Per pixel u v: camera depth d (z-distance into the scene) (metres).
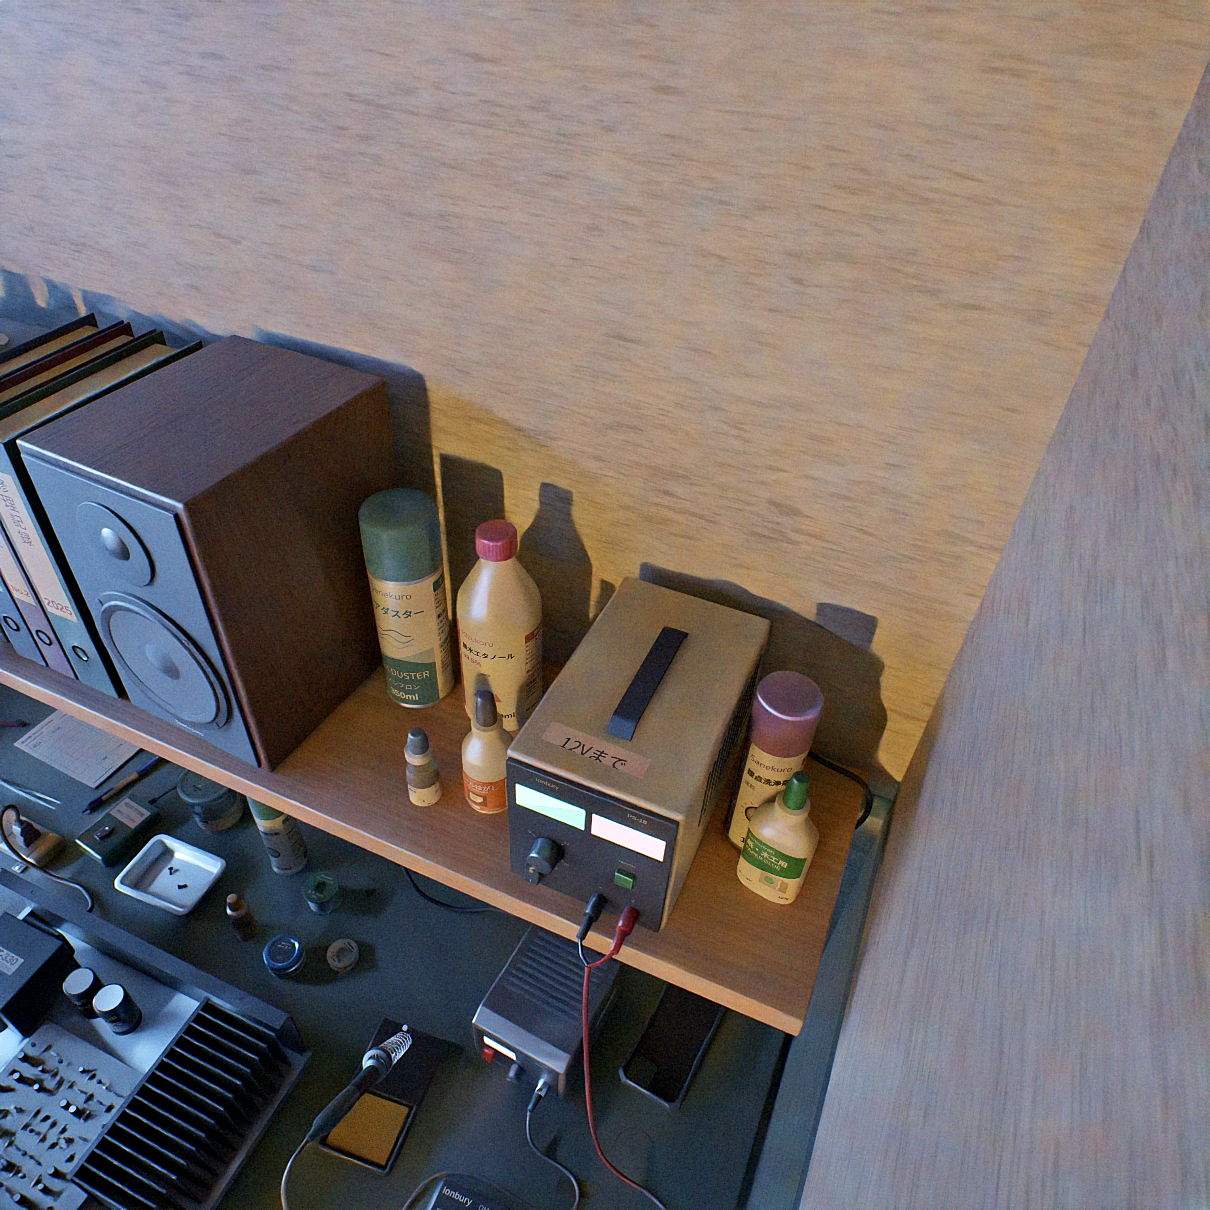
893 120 0.481
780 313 0.574
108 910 1.098
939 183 0.491
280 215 0.687
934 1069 0.335
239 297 0.756
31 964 0.950
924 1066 0.352
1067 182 0.465
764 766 0.635
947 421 0.572
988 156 0.473
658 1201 0.884
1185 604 0.232
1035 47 0.435
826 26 0.467
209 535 0.585
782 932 0.654
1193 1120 0.148
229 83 0.633
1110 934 0.211
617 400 0.665
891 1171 0.347
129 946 0.932
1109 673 0.280
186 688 0.703
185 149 0.684
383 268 0.678
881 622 0.690
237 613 0.635
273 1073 0.943
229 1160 0.877
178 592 0.617
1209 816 0.180
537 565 0.807
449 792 0.736
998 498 0.589
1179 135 0.429
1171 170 0.424
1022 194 0.477
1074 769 0.284
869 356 0.567
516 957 0.992
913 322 0.543
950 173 0.485
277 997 1.027
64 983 0.946
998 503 0.591
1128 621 0.277
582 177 0.572
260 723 0.703
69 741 1.296
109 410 0.644
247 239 0.714
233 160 0.673
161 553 0.596
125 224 0.758
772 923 0.659
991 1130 0.248
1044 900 0.271
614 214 0.578
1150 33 0.413
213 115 0.655
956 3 0.437
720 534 0.702
